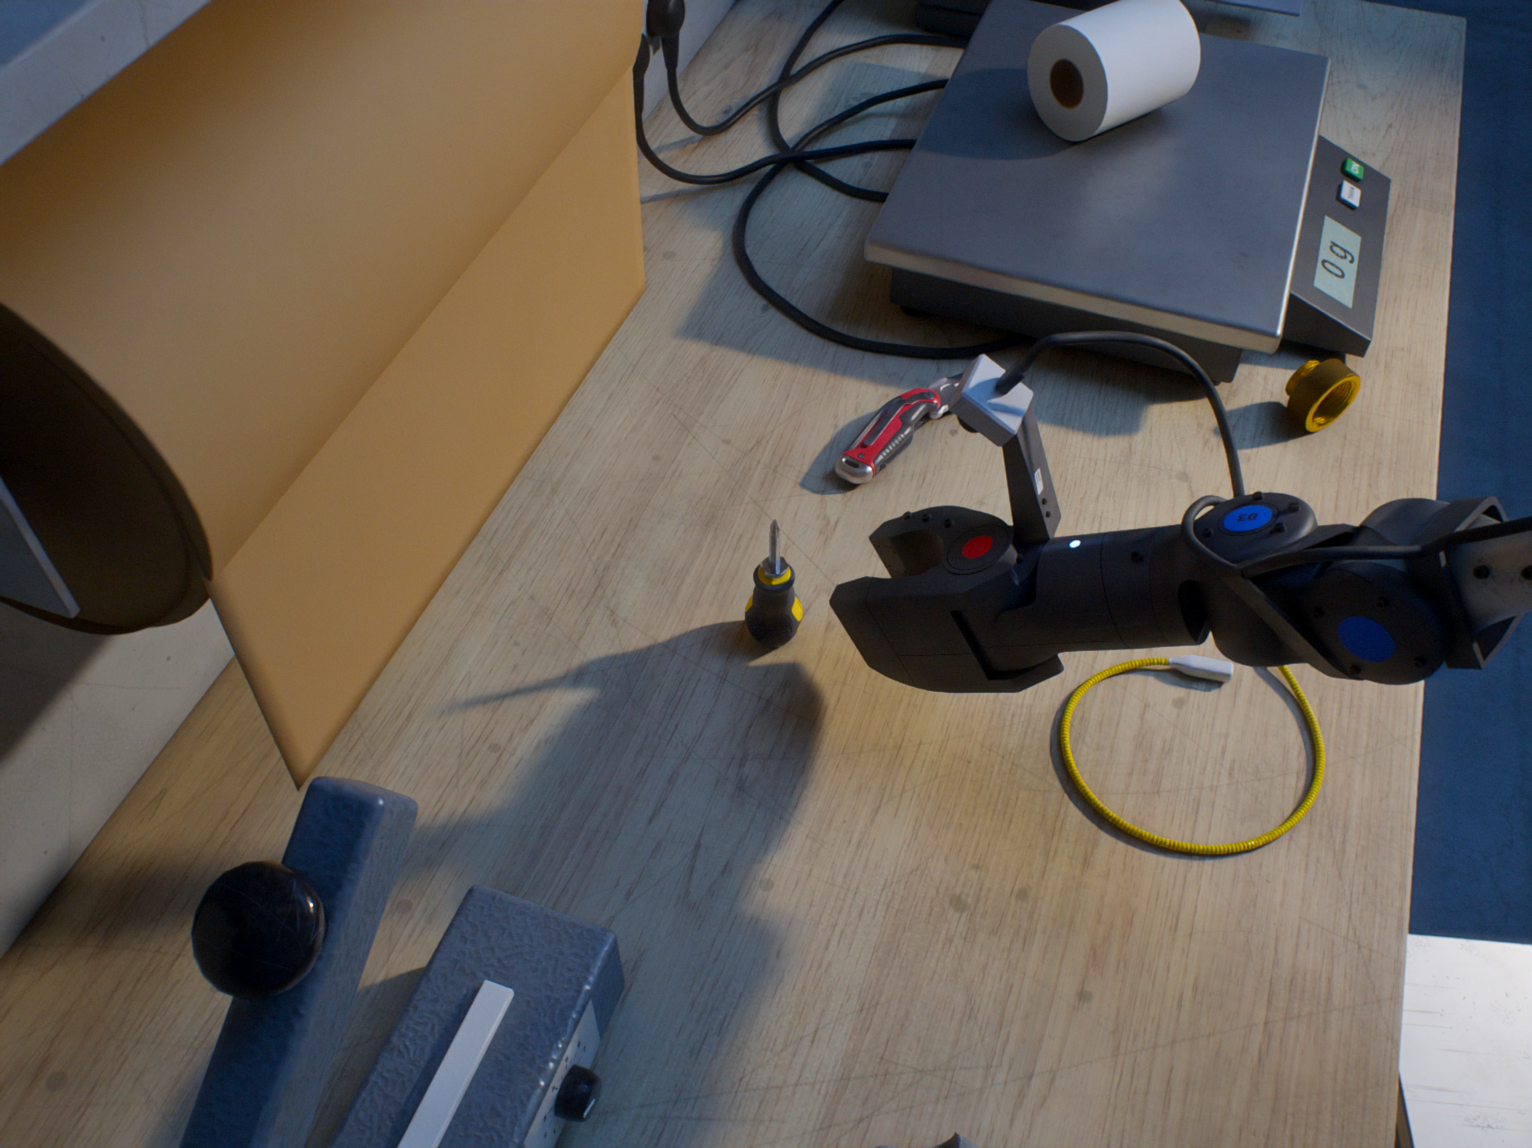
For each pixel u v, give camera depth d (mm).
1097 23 1098
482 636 921
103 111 458
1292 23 1462
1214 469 1029
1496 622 646
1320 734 869
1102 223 1083
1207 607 705
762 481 1017
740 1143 709
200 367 454
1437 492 2267
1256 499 702
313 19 518
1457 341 2515
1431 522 624
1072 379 1093
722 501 1004
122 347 432
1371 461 1036
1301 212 1099
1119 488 1015
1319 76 1231
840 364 1102
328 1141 708
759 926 788
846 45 1425
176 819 829
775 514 996
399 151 534
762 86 1372
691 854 817
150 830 825
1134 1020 753
